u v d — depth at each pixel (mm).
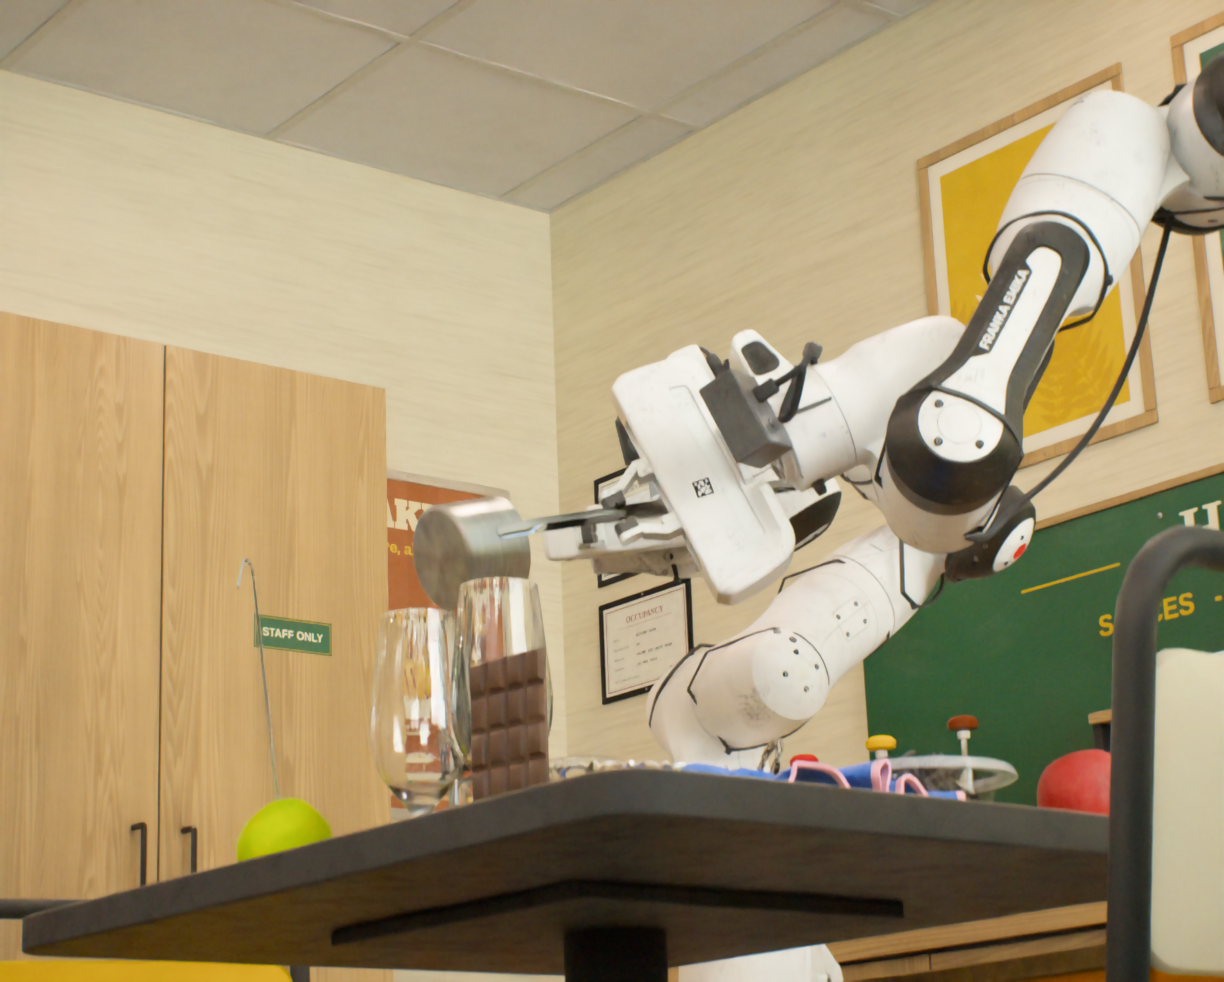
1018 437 1831
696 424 1945
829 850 1531
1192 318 4182
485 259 5591
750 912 1727
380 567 4552
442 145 5362
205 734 4243
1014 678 4359
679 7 4790
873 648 2639
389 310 5387
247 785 4269
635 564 2274
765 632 2489
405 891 1643
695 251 5287
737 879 1647
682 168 5365
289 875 1616
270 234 5241
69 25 4769
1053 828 1576
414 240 5477
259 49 4895
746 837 1465
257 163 5264
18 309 4826
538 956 2077
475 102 5162
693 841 1473
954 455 1813
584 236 5619
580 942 1789
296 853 1613
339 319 5298
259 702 4324
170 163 5128
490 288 5579
